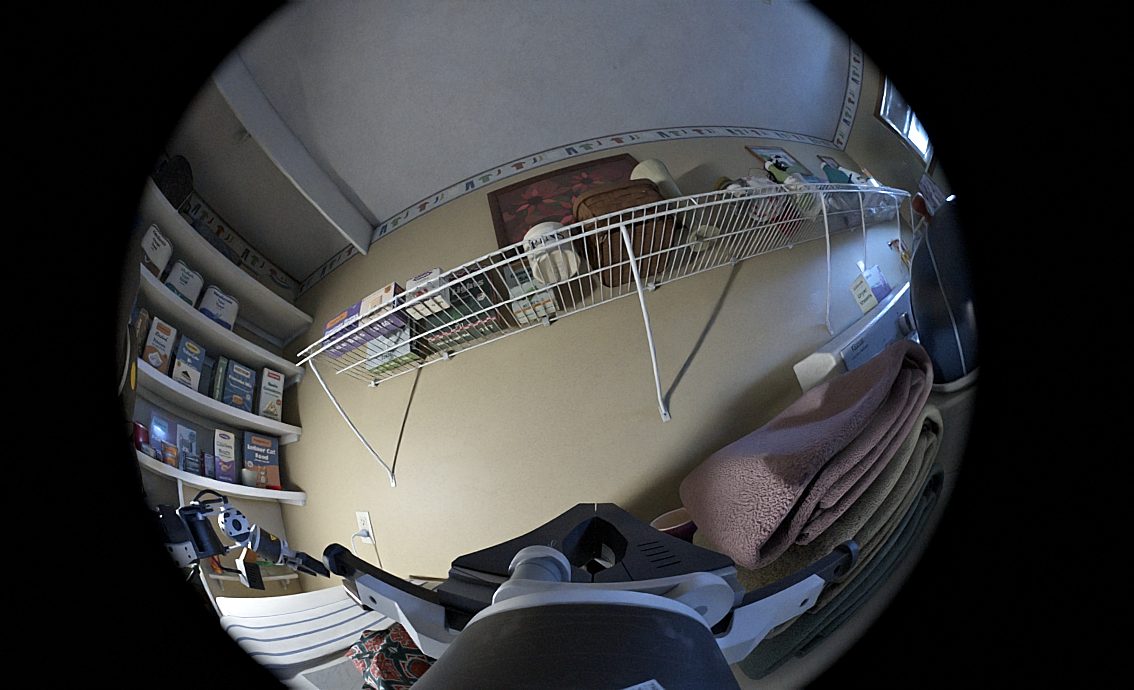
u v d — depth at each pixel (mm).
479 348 746
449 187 1165
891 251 480
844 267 560
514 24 496
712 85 779
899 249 416
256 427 633
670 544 68
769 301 606
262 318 845
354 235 1026
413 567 521
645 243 537
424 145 926
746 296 630
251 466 543
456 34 483
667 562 57
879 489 53
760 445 187
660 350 633
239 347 590
